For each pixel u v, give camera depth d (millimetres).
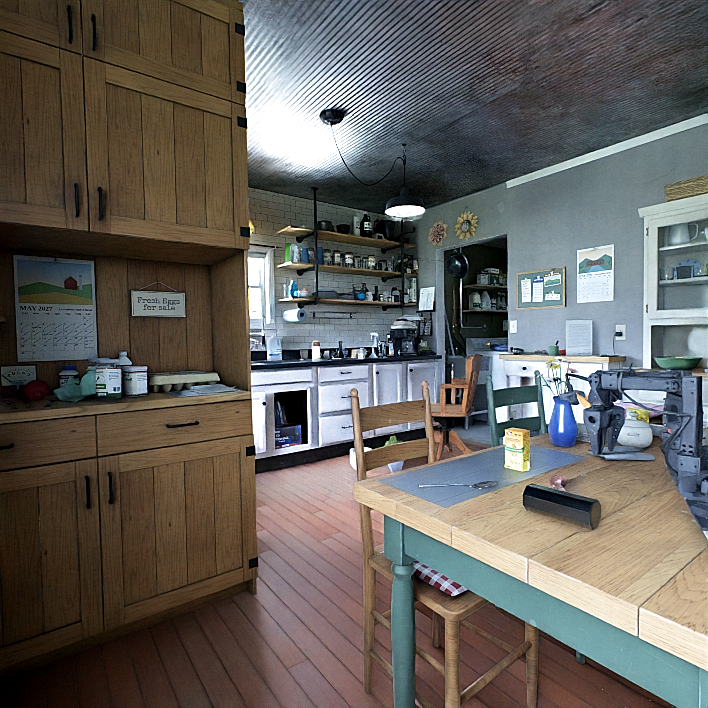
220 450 1811
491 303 6104
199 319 2210
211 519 1801
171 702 1365
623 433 1377
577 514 809
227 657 1555
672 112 2877
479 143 3299
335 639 1639
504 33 2099
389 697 1371
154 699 1378
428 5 1920
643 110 2844
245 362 1906
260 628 1708
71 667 1519
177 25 1689
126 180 1596
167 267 2116
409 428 4594
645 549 731
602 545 747
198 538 1771
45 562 1473
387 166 3714
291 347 4461
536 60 2309
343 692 1393
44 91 1449
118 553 1596
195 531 1764
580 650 713
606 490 1009
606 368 3214
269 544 2407
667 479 1078
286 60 2273
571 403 1004
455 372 5361
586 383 3589
